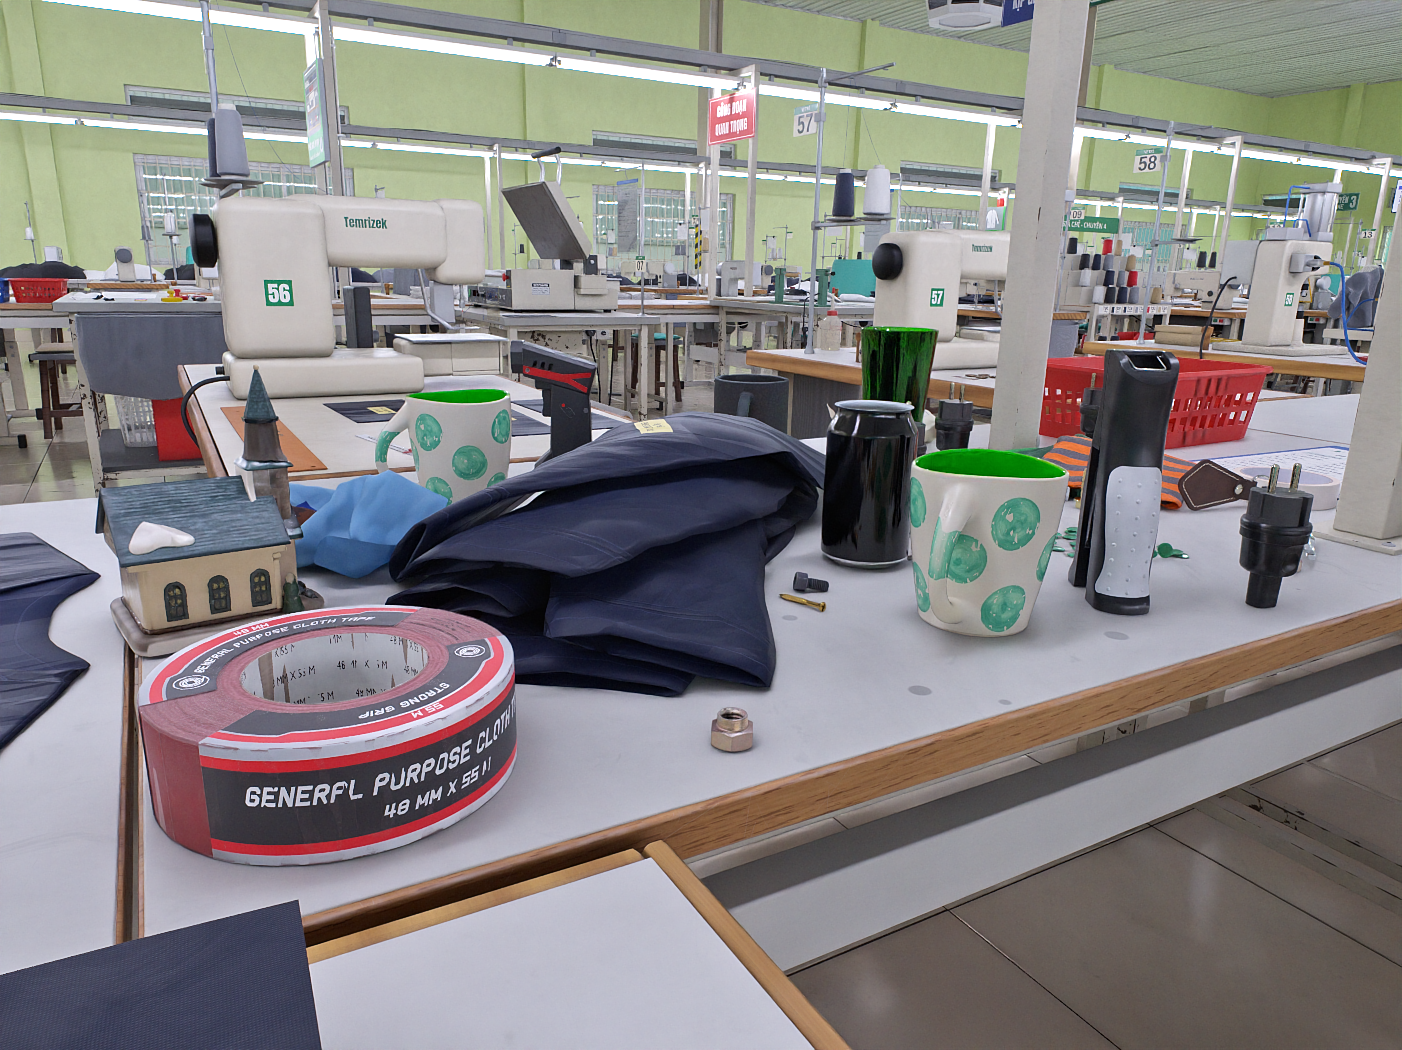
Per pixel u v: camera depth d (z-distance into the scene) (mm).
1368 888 1284
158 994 210
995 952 1397
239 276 1435
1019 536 547
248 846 340
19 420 5635
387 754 343
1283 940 1436
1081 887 1550
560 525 561
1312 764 1963
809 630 578
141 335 3261
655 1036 270
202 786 338
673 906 326
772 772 414
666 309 5673
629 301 5958
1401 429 768
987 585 558
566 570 500
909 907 477
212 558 528
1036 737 488
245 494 556
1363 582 696
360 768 339
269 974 216
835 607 619
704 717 463
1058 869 1596
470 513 583
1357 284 6552
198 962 219
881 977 1342
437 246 1580
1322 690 655
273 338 1477
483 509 593
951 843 482
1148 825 1729
